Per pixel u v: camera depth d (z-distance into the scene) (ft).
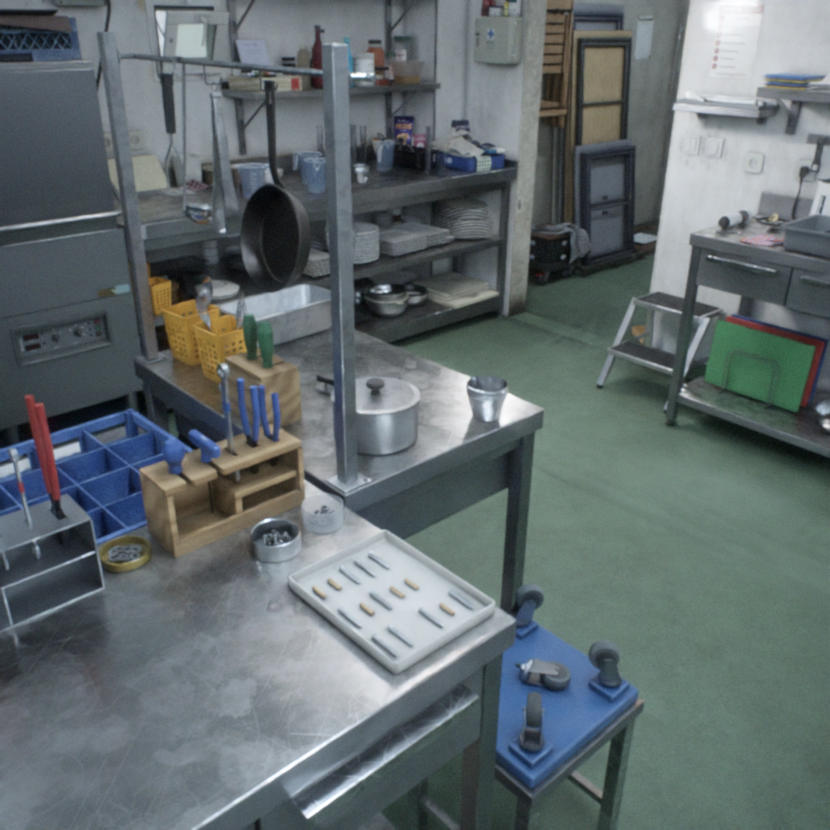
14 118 9.685
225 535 4.629
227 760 3.249
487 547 9.663
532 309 17.561
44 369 10.887
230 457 4.603
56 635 3.888
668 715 7.363
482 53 15.200
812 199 11.930
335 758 3.401
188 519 4.733
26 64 9.580
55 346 10.975
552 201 20.030
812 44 11.343
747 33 11.938
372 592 4.143
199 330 6.460
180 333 6.793
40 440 3.946
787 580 9.160
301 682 3.633
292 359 7.034
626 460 11.605
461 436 5.780
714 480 11.130
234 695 3.559
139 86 12.877
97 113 10.294
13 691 3.565
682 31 21.432
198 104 13.613
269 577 4.308
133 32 12.551
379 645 3.838
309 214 13.002
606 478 11.145
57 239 10.447
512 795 6.587
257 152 14.632
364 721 3.452
